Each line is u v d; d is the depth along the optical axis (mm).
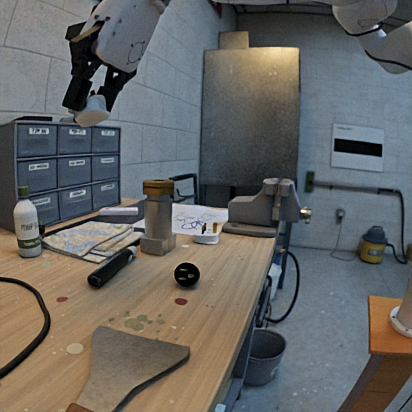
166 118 1499
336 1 273
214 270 425
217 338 255
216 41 2151
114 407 141
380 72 2335
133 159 1242
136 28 266
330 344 1308
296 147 1828
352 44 2374
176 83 1552
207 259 469
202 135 2037
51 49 655
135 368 189
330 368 1101
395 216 2582
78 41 216
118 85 325
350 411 419
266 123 1866
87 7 732
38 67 630
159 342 230
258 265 447
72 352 205
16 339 197
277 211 639
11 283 305
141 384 173
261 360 980
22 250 395
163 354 213
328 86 2597
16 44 518
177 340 248
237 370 917
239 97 1891
